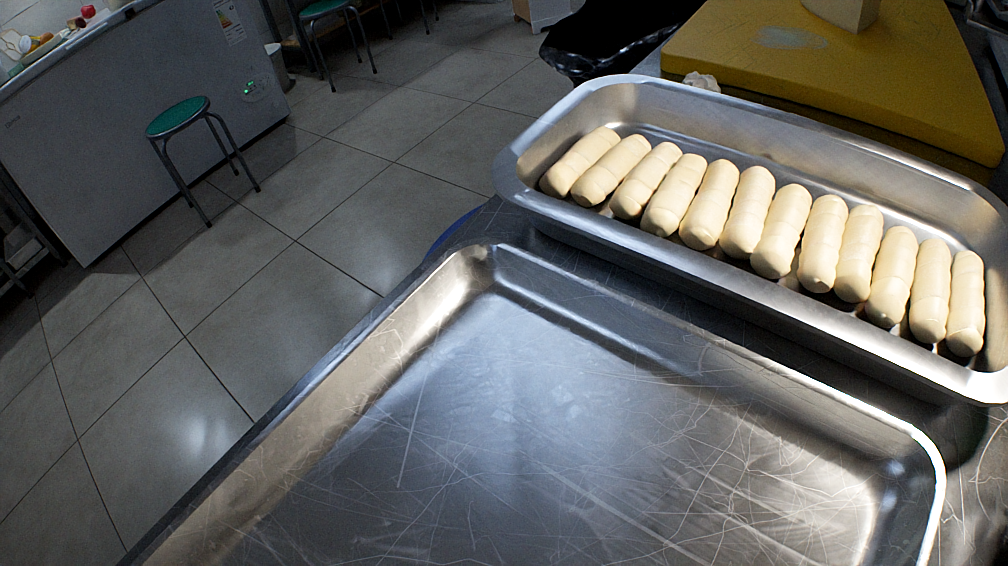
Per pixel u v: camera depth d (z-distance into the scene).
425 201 1.757
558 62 1.207
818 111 0.362
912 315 0.203
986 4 0.548
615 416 0.215
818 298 0.236
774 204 0.270
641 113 0.362
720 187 0.281
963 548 0.134
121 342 1.522
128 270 1.816
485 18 3.040
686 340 0.217
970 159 0.290
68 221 1.717
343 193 1.885
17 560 0.947
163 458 1.175
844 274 0.223
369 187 1.881
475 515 0.194
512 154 0.306
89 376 1.431
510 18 2.968
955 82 0.339
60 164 1.611
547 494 0.196
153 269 1.784
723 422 0.203
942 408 0.180
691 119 0.337
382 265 1.565
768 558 0.158
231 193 2.060
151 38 1.732
